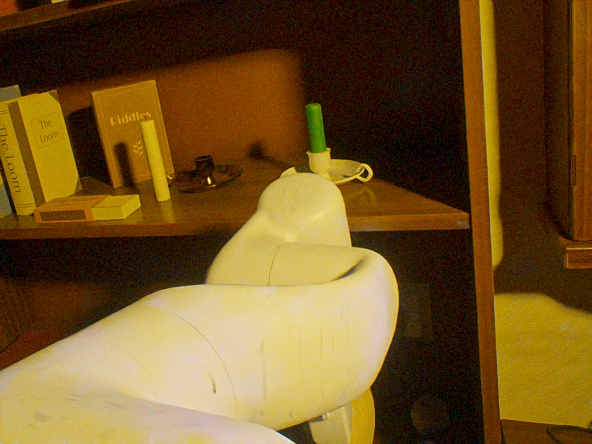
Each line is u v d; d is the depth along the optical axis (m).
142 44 0.928
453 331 0.880
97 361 0.186
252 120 0.896
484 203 0.511
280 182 0.447
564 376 0.861
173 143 0.967
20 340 1.104
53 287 1.201
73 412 0.146
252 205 0.668
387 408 0.934
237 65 0.876
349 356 0.274
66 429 0.139
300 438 0.740
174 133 0.960
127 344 0.202
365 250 0.361
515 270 0.837
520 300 0.849
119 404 0.151
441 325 0.885
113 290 1.135
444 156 0.714
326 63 0.821
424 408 0.849
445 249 0.842
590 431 0.858
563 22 0.616
